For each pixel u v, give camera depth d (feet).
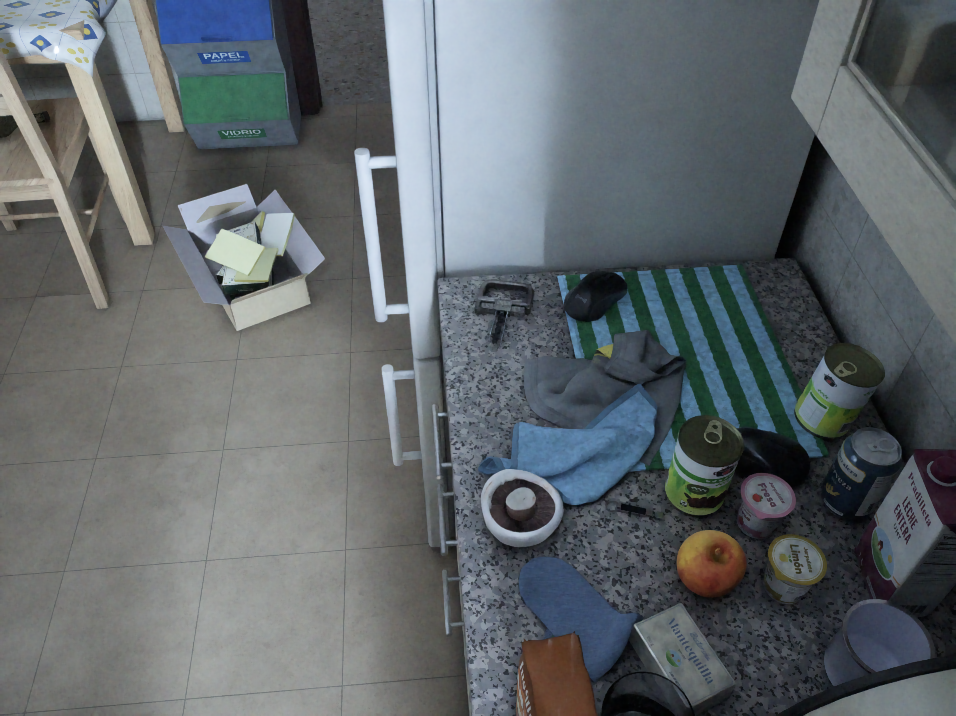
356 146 10.570
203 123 9.961
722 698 2.842
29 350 8.133
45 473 7.137
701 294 4.274
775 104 3.895
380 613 6.261
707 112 3.895
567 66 3.668
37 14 7.606
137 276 8.875
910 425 3.600
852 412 3.504
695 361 3.954
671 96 3.819
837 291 4.163
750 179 4.194
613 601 3.133
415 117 3.784
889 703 2.375
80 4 7.705
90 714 5.756
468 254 4.388
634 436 3.540
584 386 3.704
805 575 2.983
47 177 7.526
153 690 5.869
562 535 3.327
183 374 7.915
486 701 2.880
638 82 3.754
